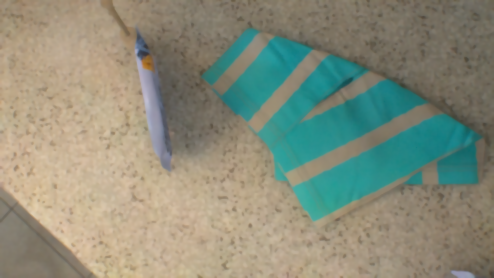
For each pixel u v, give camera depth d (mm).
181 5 638
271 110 600
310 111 599
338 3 631
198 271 569
